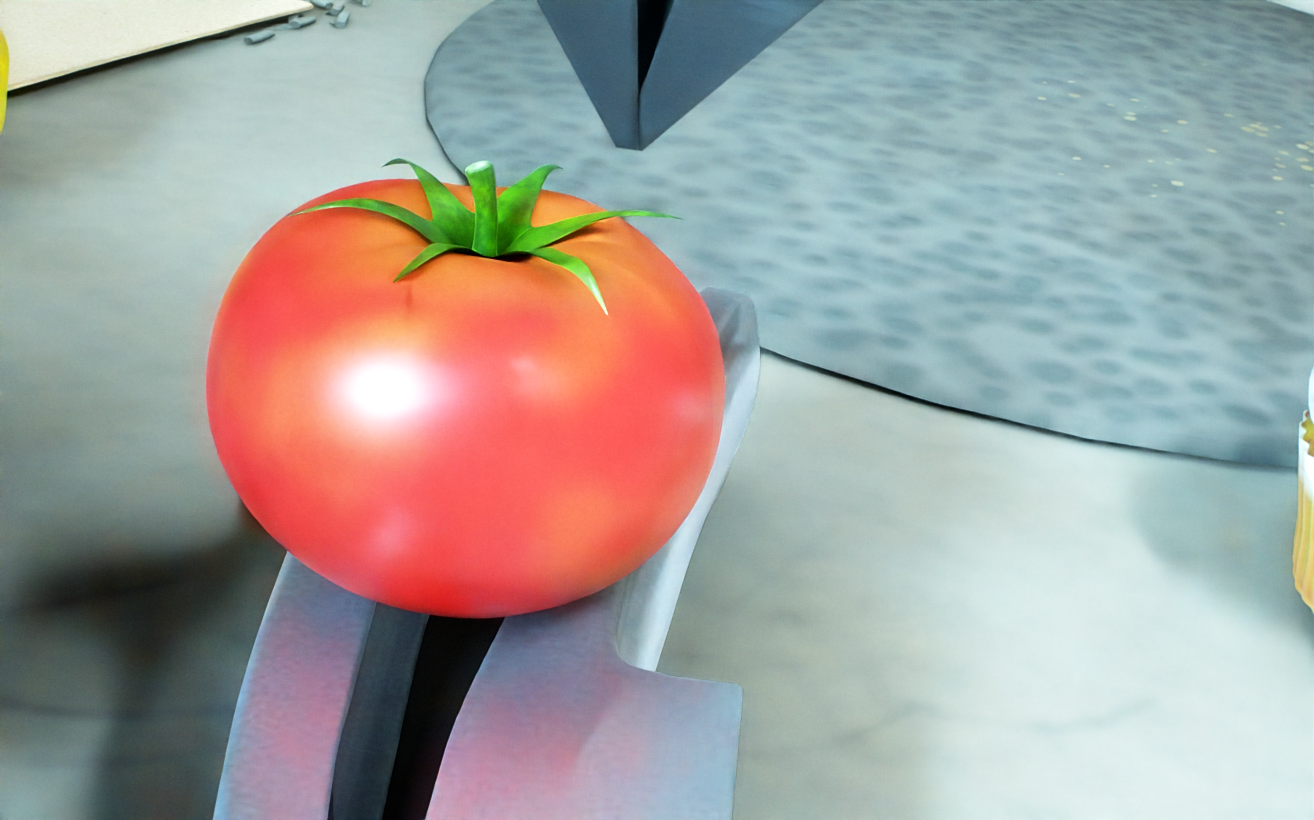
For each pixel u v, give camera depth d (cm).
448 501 18.3
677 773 18.9
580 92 48.5
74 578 27.9
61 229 39.4
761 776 25.2
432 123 46.2
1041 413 34.6
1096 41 57.5
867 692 27.0
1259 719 27.0
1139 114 51.2
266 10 52.9
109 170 42.6
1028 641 28.5
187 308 36.4
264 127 45.7
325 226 19.7
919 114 49.2
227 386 19.3
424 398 18.1
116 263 38.0
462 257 19.1
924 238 41.5
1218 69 56.3
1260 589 30.3
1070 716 26.8
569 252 19.8
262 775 18.3
